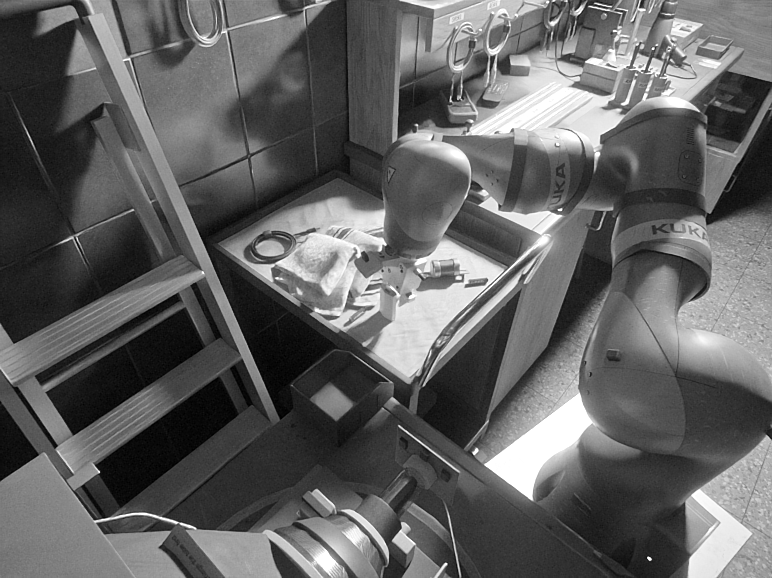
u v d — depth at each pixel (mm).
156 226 1003
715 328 2104
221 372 1110
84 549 334
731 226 2619
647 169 803
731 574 1430
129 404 1036
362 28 1199
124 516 404
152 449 1401
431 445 812
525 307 1424
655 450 680
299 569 412
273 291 1073
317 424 814
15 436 1066
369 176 1427
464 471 782
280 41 1112
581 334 2066
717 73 1844
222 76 1047
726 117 2651
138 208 969
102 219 992
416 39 1452
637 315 704
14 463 1093
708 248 765
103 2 829
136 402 1041
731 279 2325
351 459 792
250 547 415
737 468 1660
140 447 1362
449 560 656
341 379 897
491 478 775
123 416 1018
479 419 1514
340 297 1034
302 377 819
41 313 986
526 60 1796
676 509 794
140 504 1105
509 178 817
